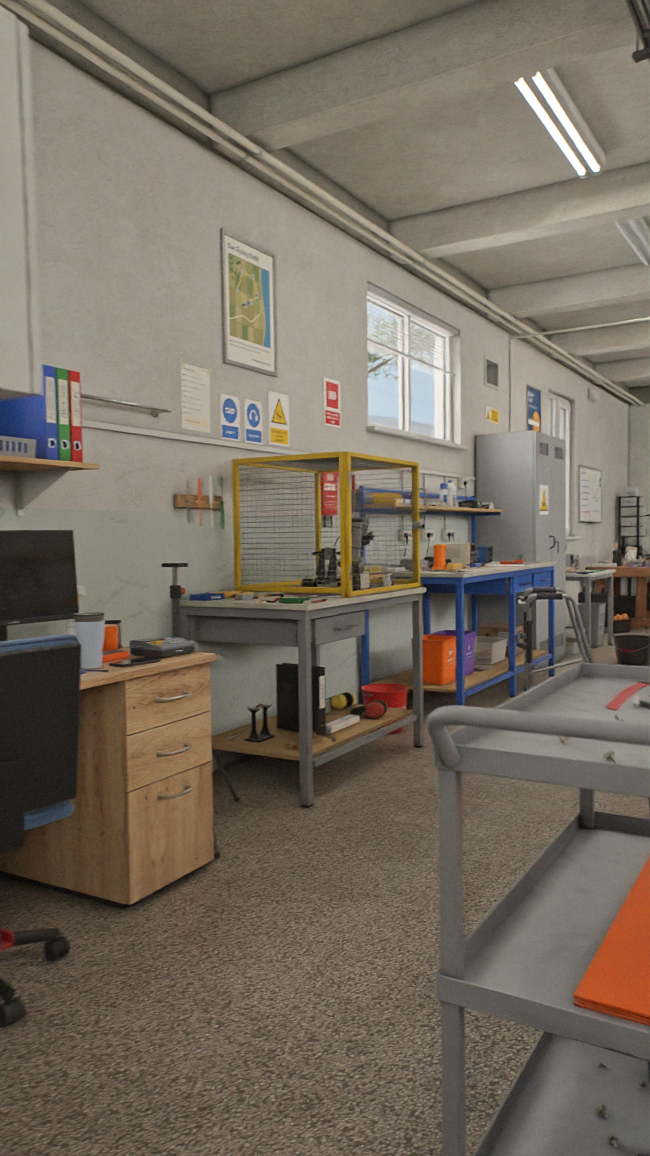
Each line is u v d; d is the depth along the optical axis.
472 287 7.035
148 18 3.474
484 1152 1.352
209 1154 1.600
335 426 5.139
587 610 7.744
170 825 2.749
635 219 5.611
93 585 3.467
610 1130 1.411
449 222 5.489
